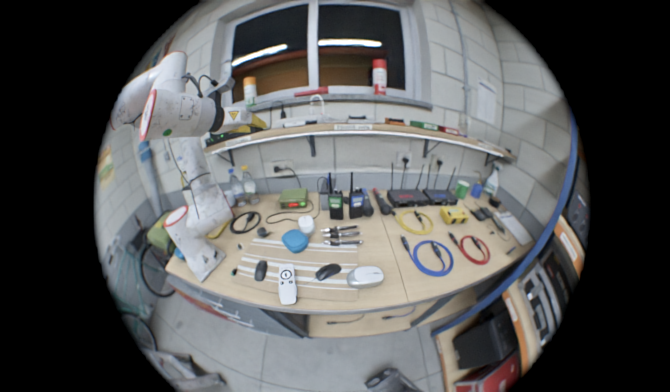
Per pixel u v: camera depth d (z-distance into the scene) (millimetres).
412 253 474
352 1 299
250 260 449
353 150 738
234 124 238
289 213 684
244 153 710
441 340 645
